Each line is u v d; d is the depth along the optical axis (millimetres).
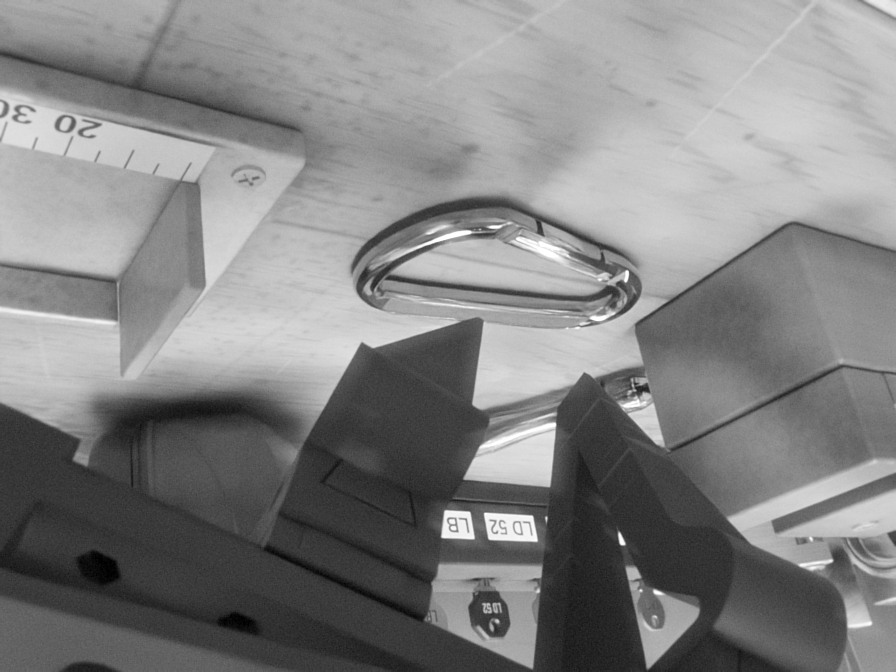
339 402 114
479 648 104
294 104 172
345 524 106
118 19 148
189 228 170
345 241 216
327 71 166
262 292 231
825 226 247
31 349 238
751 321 247
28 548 93
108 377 259
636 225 231
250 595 94
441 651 101
